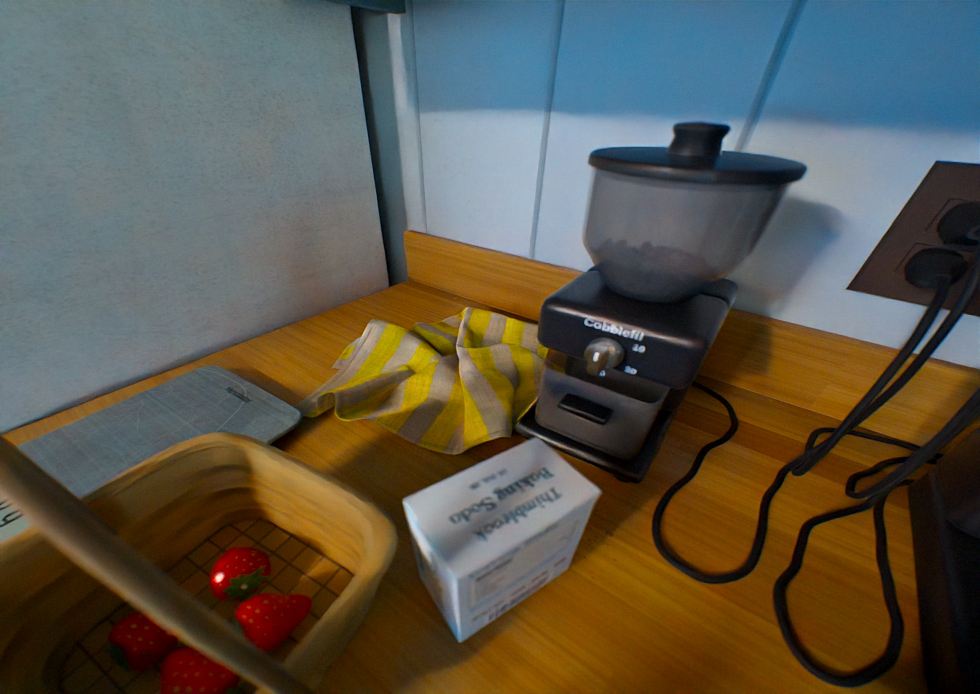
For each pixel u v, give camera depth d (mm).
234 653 116
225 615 244
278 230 508
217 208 444
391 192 653
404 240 664
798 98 324
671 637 244
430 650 236
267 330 557
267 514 296
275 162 470
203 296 473
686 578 275
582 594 265
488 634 244
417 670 227
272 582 261
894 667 232
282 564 272
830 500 332
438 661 231
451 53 472
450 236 628
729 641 243
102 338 414
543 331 315
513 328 528
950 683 205
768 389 443
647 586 270
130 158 370
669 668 230
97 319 403
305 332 550
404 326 570
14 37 290
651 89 378
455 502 203
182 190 412
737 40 327
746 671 230
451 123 521
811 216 359
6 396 374
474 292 632
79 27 312
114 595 242
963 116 280
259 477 275
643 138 404
